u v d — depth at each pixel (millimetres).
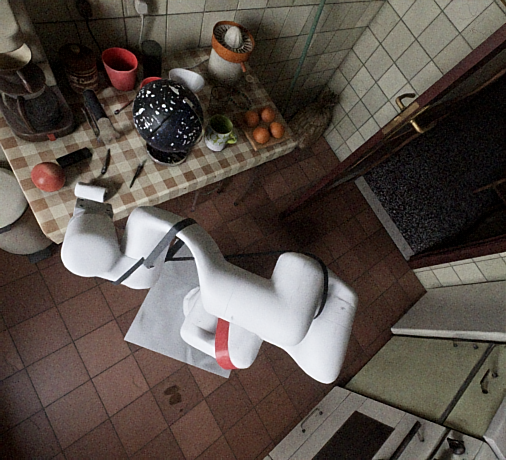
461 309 1552
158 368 1352
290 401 1507
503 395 971
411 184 2449
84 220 416
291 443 1311
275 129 1053
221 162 971
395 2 1470
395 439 1025
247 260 1693
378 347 1799
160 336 843
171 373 1364
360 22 1557
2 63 642
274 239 1804
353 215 2100
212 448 1319
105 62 863
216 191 1776
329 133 2207
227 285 387
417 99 864
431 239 2303
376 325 1850
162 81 699
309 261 407
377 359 1598
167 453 1256
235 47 969
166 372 1358
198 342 576
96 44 890
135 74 889
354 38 1675
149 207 426
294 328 370
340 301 455
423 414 1078
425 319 1660
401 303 1979
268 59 1424
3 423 1112
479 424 921
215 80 1070
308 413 1518
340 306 452
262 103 1130
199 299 640
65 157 790
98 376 1263
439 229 2378
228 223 1731
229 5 1018
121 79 875
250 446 1374
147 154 888
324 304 418
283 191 1954
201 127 756
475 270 1728
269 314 373
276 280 406
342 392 1463
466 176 2775
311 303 387
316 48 1559
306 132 1934
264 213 1843
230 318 391
